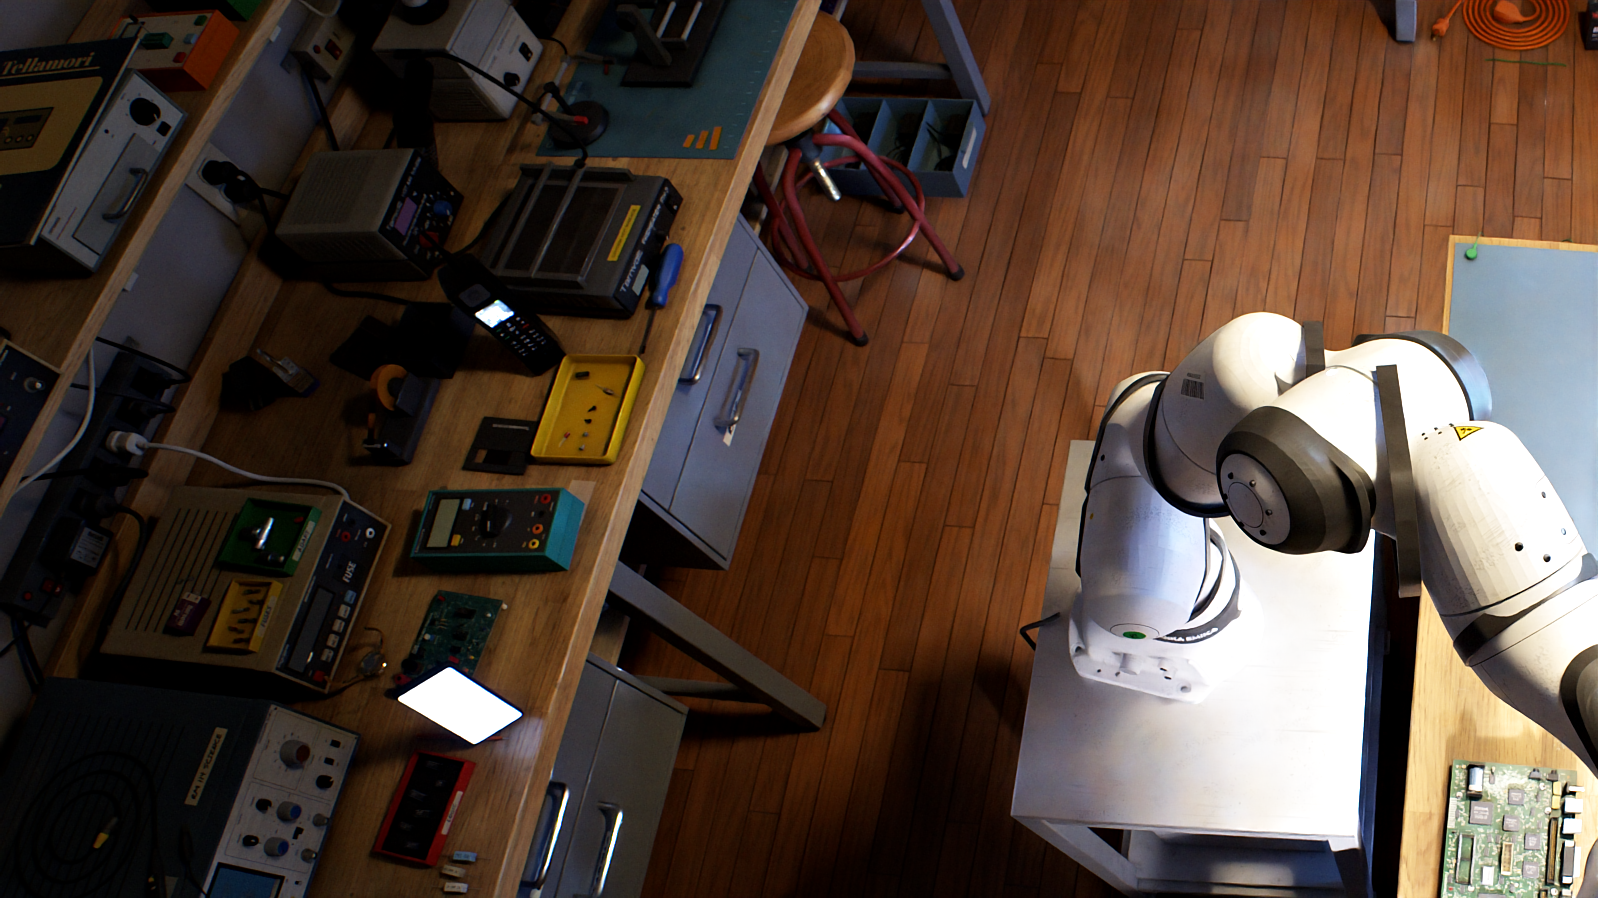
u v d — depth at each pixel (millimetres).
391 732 1386
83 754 1217
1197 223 2625
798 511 2358
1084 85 2775
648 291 1631
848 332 2516
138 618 1336
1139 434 1038
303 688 1378
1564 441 1573
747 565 2313
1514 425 1581
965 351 2499
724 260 1760
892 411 2444
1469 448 829
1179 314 2536
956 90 2770
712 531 1788
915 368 2483
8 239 1075
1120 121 2734
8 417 1058
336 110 1697
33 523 1326
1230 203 2646
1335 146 2709
